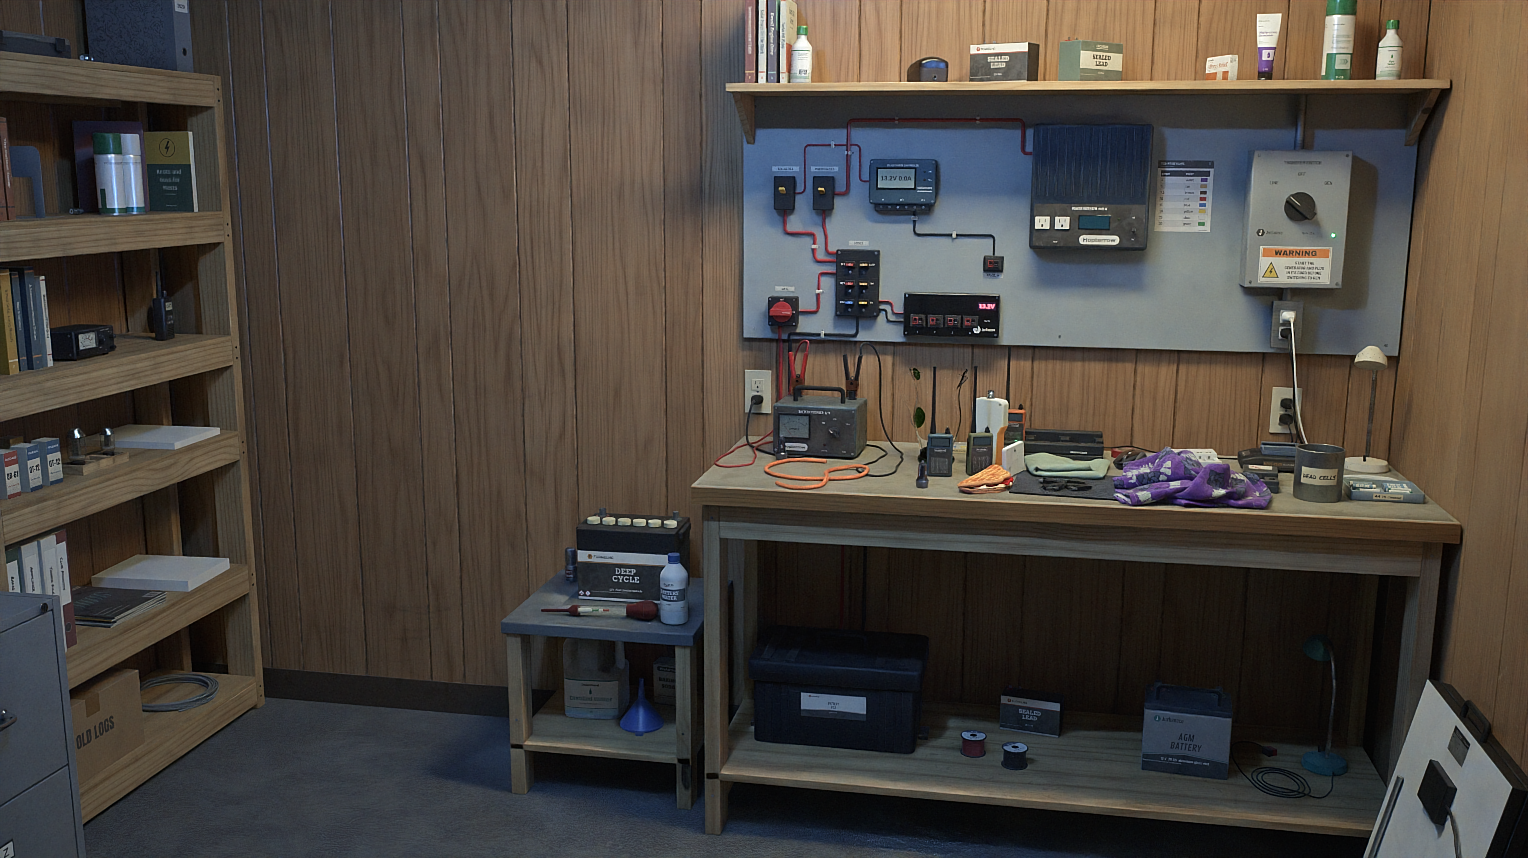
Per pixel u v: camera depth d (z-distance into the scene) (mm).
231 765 3550
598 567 3452
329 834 3186
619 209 3532
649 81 3455
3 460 2960
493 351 3672
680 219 3507
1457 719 2557
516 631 3304
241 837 3169
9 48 2955
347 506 3842
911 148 3343
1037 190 3230
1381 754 3247
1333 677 3149
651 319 3572
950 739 3354
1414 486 2955
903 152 3348
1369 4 3110
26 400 2953
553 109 3516
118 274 3732
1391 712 3177
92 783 3221
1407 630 2858
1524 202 2458
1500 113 2601
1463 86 2831
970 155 3319
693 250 3516
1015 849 3133
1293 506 2851
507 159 3564
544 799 3370
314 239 3709
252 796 3376
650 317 3571
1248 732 3402
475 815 3284
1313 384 3290
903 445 3461
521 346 3657
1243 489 2856
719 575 3073
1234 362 3315
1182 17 3190
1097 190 3204
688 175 3482
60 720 2714
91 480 3172
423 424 3751
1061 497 2920
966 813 3307
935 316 3376
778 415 3304
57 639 2697
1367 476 3118
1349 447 3302
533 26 3485
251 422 3850
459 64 3540
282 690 3990
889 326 3435
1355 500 2905
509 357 3666
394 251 3671
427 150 3600
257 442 3858
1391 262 3184
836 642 3409
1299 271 3141
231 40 3646
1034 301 3356
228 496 3808
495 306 3647
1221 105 3190
